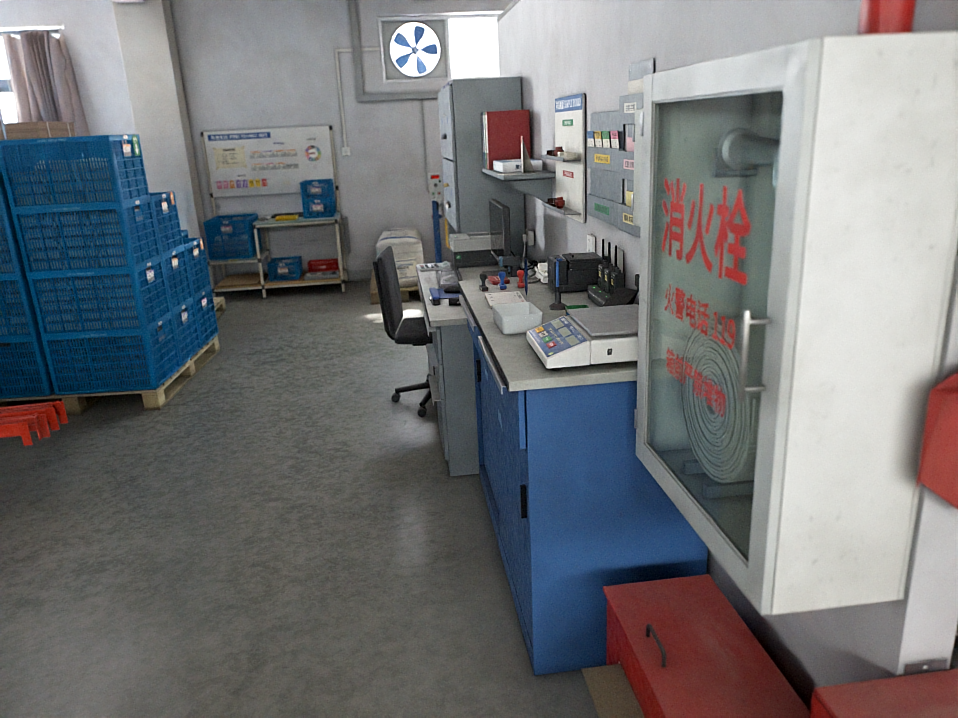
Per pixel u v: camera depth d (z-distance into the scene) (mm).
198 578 2684
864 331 1093
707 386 1386
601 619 2094
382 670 2178
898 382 1126
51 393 4353
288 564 2743
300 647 2294
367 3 7169
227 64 7184
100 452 3834
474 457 3358
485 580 2585
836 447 1148
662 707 1473
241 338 5895
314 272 7522
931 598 1249
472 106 4257
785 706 1460
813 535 1193
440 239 7447
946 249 1069
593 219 2991
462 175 4367
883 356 1109
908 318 1095
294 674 2180
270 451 3740
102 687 2167
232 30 7100
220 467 3586
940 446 1119
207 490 3357
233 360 5317
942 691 1245
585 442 1919
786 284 1063
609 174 2699
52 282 4137
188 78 7180
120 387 4354
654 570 2065
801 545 1196
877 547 1216
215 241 7062
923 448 1113
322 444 3793
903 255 1063
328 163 7532
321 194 7180
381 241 7174
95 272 4129
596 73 2783
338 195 7653
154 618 2470
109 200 4025
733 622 1709
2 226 4042
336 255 7865
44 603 2582
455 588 2549
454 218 4548
